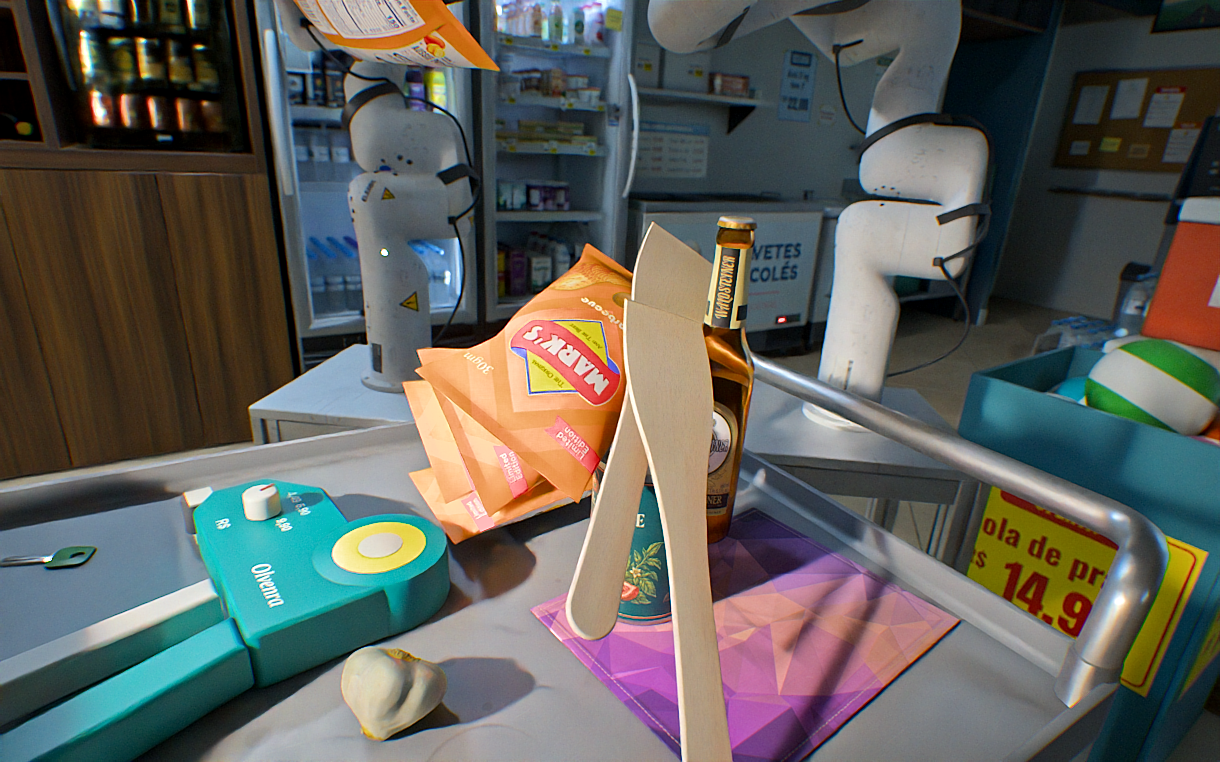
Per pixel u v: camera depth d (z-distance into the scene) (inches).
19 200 77.04
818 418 38.24
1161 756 51.44
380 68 38.69
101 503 19.55
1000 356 165.13
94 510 19.24
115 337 86.20
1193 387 46.40
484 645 14.94
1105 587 13.84
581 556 12.24
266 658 13.23
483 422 14.07
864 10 34.87
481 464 16.20
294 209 89.56
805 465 34.29
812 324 155.37
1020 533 51.16
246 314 93.34
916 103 34.52
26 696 12.15
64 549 17.31
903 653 15.28
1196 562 42.28
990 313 212.17
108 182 80.72
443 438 18.15
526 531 19.36
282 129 83.83
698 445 14.76
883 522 47.41
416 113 38.56
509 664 14.45
